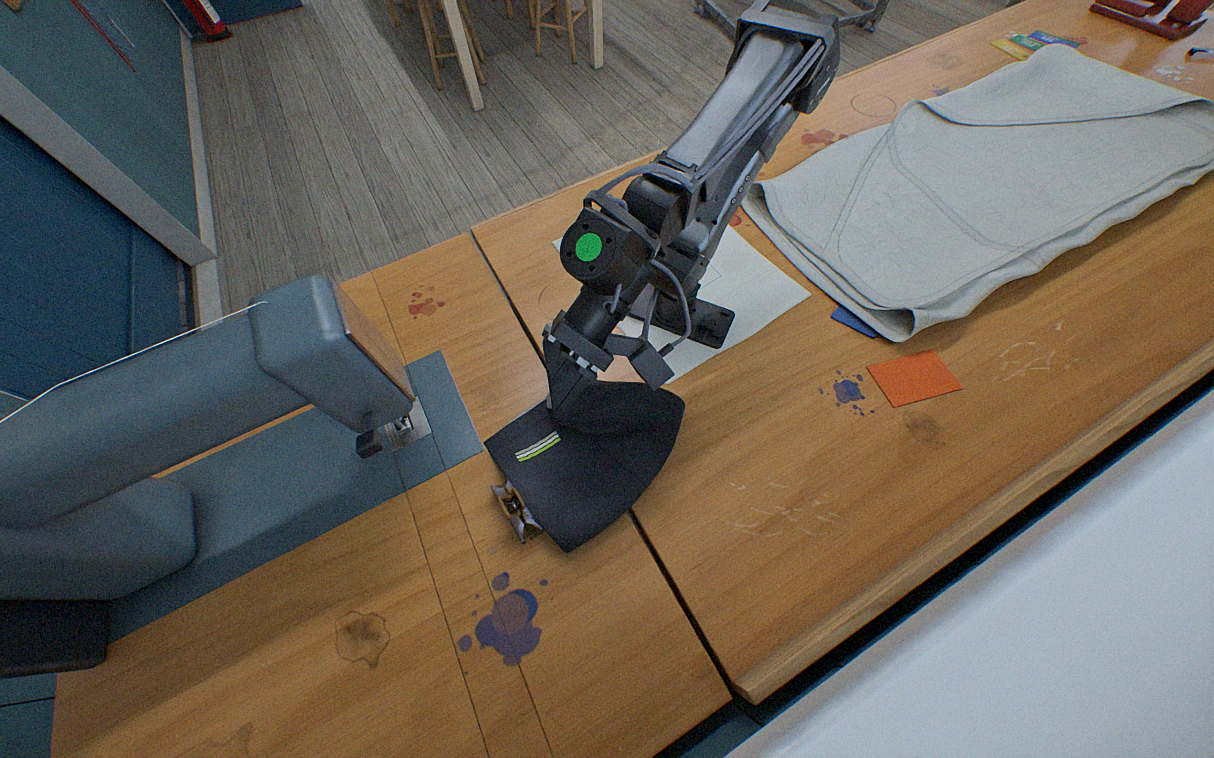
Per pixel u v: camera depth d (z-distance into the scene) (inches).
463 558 21.28
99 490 15.70
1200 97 33.14
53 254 53.23
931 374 24.54
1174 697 6.74
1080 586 7.53
